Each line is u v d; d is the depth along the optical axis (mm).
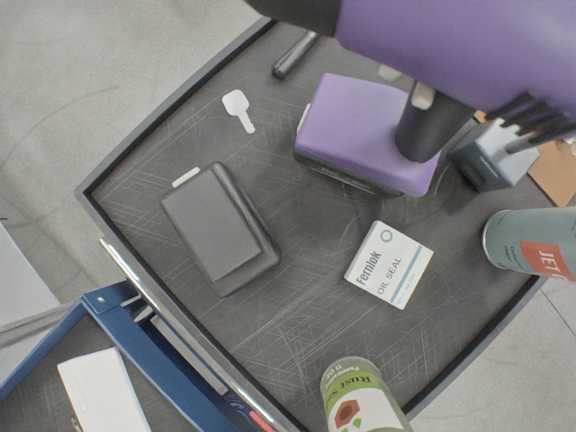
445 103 130
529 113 89
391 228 292
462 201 310
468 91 95
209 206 256
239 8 1225
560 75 75
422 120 157
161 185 308
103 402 367
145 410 377
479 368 1181
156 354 371
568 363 1184
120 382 368
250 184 309
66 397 376
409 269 290
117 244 293
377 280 290
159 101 1208
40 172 1193
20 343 936
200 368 1029
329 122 235
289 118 311
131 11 1222
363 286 289
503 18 71
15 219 1185
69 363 365
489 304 307
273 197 308
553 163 309
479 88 91
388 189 272
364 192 309
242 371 297
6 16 1218
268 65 313
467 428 1171
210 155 309
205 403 372
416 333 305
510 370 1181
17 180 1191
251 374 302
